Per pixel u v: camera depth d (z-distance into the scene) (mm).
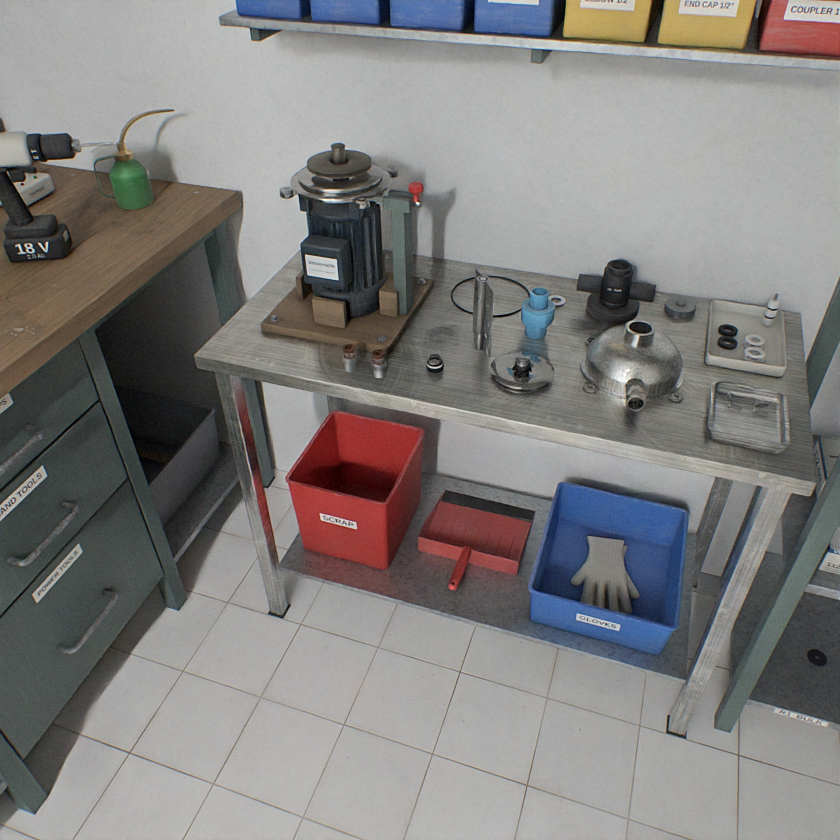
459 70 1371
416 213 1582
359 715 1658
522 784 1539
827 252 1357
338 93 1474
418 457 1777
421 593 1699
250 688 1712
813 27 977
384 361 1272
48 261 1416
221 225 1703
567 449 1848
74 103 1693
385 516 1618
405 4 1124
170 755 1593
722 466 1116
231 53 1496
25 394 1250
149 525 1672
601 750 1592
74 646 1456
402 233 1301
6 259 1424
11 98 1743
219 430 2250
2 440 1223
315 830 1474
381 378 1286
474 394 1248
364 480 1941
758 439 1121
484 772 1558
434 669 1745
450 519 1868
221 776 1557
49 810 1508
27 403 1258
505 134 1416
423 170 1516
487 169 1471
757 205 1346
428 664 1755
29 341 1205
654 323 1412
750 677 1482
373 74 1428
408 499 1778
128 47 1563
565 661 1757
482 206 1522
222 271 1753
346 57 1425
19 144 1287
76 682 1537
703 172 1342
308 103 1508
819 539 1215
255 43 1467
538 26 1083
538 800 1514
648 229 1439
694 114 1288
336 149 1254
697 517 1846
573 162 1407
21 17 1602
